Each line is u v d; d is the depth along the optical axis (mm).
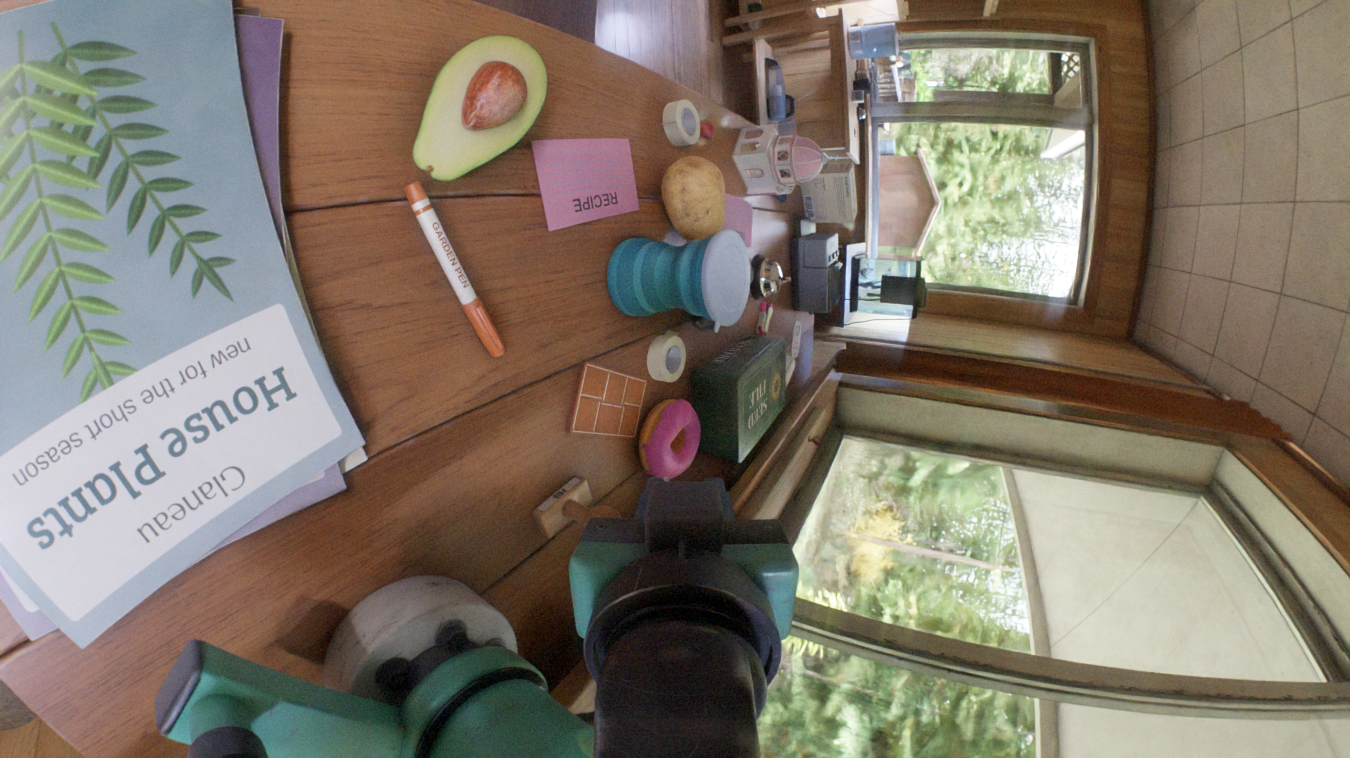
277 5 103
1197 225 961
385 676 175
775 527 150
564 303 343
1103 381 857
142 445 92
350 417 188
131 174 71
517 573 330
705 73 1743
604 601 102
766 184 607
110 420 78
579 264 350
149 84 64
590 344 380
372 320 204
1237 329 765
